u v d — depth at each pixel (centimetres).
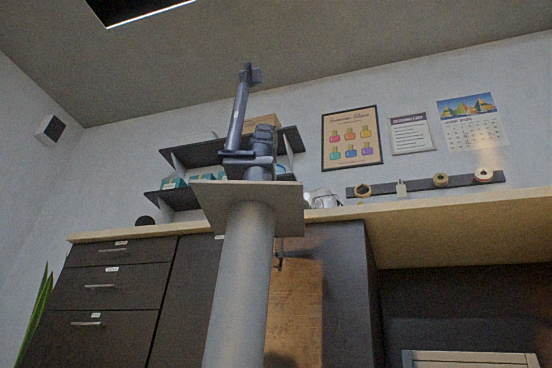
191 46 259.6
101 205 272.8
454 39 238.1
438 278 162.3
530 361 100.0
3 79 276.5
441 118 215.2
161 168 274.4
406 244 149.5
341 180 213.6
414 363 108.8
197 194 111.2
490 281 154.8
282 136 225.2
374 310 130.5
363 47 248.7
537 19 222.6
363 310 116.1
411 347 150.5
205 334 129.1
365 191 201.9
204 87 290.4
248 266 99.4
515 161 184.9
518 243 140.7
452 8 221.4
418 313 156.9
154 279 150.3
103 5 233.0
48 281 193.5
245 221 107.3
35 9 245.7
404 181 197.4
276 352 117.6
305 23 237.7
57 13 246.8
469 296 154.2
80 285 161.8
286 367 114.0
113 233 168.1
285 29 242.4
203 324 131.6
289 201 110.0
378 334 134.3
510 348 139.4
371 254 149.4
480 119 205.9
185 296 140.8
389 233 142.9
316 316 119.9
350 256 127.9
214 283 139.8
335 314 118.3
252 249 102.4
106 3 231.7
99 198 278.3
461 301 154.1
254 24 241.3
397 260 163.4
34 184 290.2
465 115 210.8
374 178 206.9
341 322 116.2
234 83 284.4
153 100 307.1
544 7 216.3
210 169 256.0
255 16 236.6
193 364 124.3
